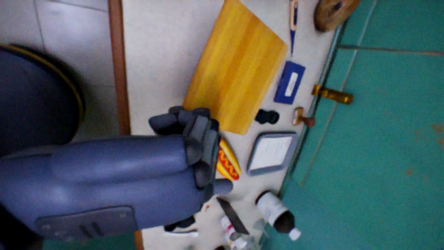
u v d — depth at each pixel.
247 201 0.597
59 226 0.070
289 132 0.542
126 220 0.084
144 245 0.439
